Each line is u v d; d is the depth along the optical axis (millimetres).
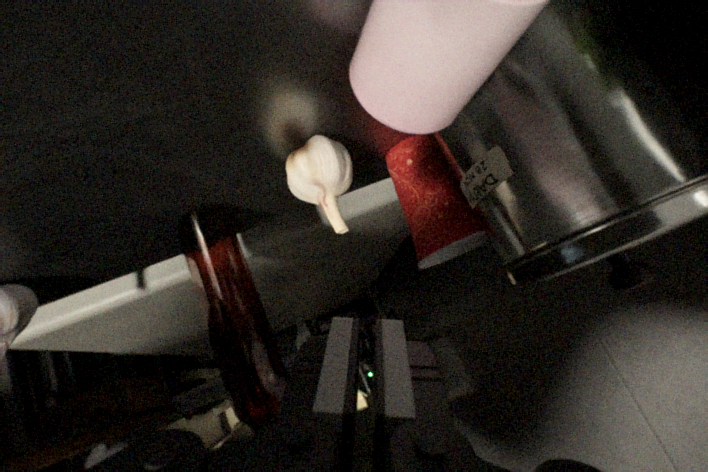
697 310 371
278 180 343
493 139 242
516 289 654
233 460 61
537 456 807
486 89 241
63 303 476
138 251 364
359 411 9692
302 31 200
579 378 578
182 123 228
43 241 286
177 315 646
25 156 205
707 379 388
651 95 215
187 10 165
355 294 1329
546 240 228
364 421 9633
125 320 555
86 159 225
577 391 594
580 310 522
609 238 205
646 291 415
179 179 281
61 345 547
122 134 218
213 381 4055
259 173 319
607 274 456
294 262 623
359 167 384
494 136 241
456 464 54
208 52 189
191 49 184
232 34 185
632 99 212
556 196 220
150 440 58
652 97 215
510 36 155
